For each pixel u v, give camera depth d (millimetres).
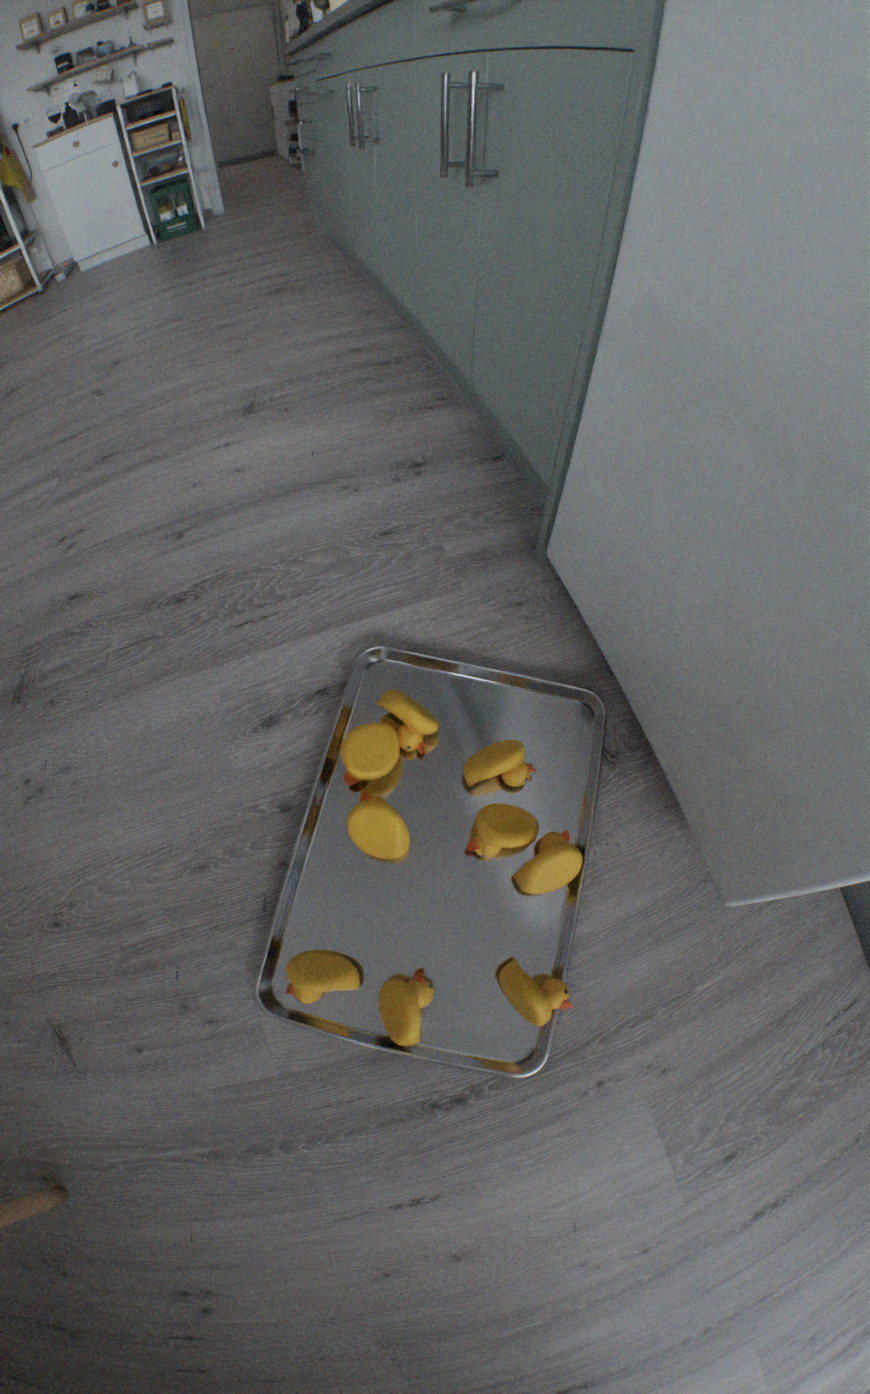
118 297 1476
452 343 812
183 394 1072
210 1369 287
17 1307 267
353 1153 483
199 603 798
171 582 818
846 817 329
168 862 629
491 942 598
